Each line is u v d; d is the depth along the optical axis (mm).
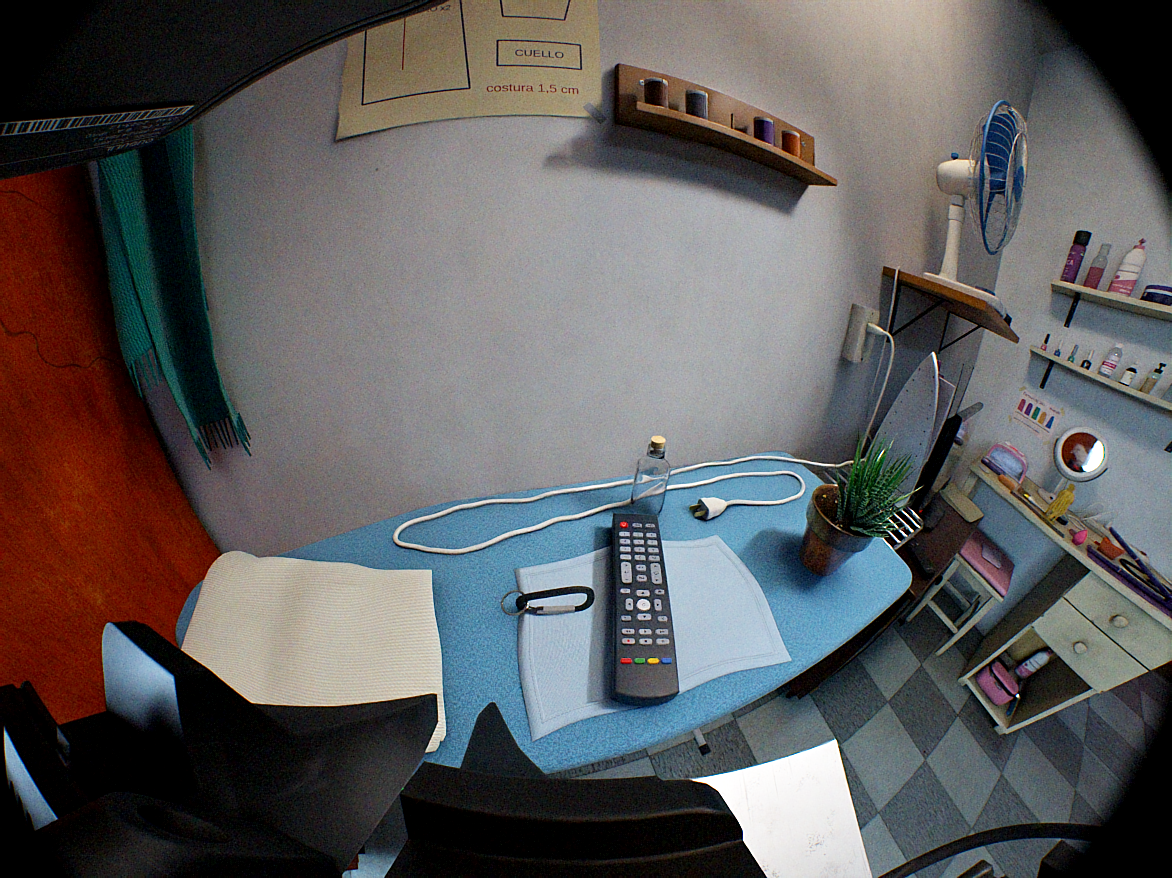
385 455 451
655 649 245
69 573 114
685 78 260
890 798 402
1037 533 530
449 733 202
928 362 321
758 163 339
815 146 324
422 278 349
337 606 262
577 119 284
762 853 120
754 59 237
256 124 176
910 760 471
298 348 344
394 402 417
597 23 203
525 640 278
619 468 562
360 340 365
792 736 714
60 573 104
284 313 316
